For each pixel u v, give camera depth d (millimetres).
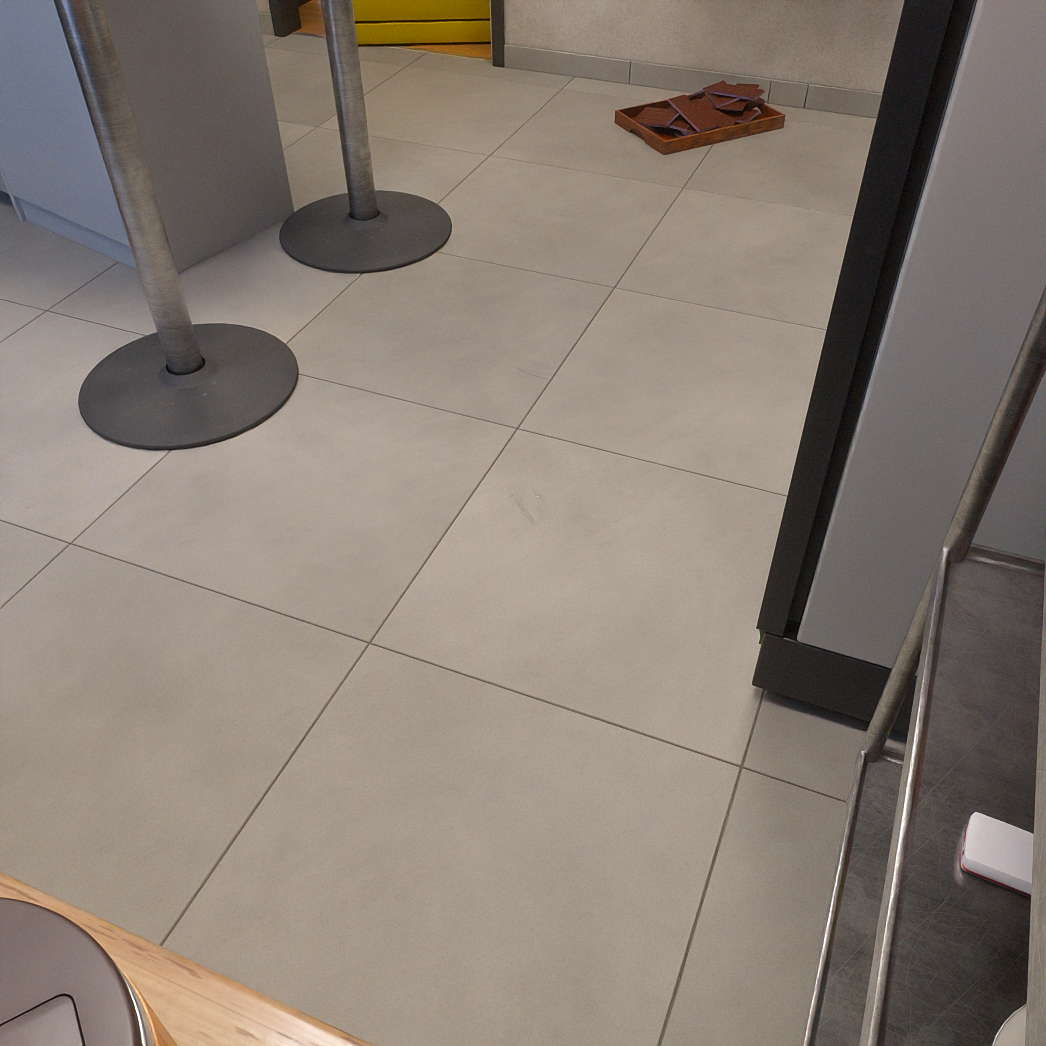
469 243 2507
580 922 1210
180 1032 262
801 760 1379
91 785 1355
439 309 2272
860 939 1045
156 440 1892
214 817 1318
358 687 1476
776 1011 1132
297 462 1866
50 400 2017
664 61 3251
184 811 1325
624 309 2268
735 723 1425
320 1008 1137
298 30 3786
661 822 1309
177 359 1973
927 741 811
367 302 2296
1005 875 713
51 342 2177
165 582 1637
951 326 969
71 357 2133
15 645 1539
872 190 914
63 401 2014
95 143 2178
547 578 1640
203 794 1344
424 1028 1121
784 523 1213
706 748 1394
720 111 3074
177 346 1953
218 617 1580
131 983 176
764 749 1392
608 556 1677
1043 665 460
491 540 1707
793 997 1144
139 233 1784
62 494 1802
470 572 1651
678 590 1618
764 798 1335
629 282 2358
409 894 1238
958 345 979
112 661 1515
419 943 1192
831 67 3067
